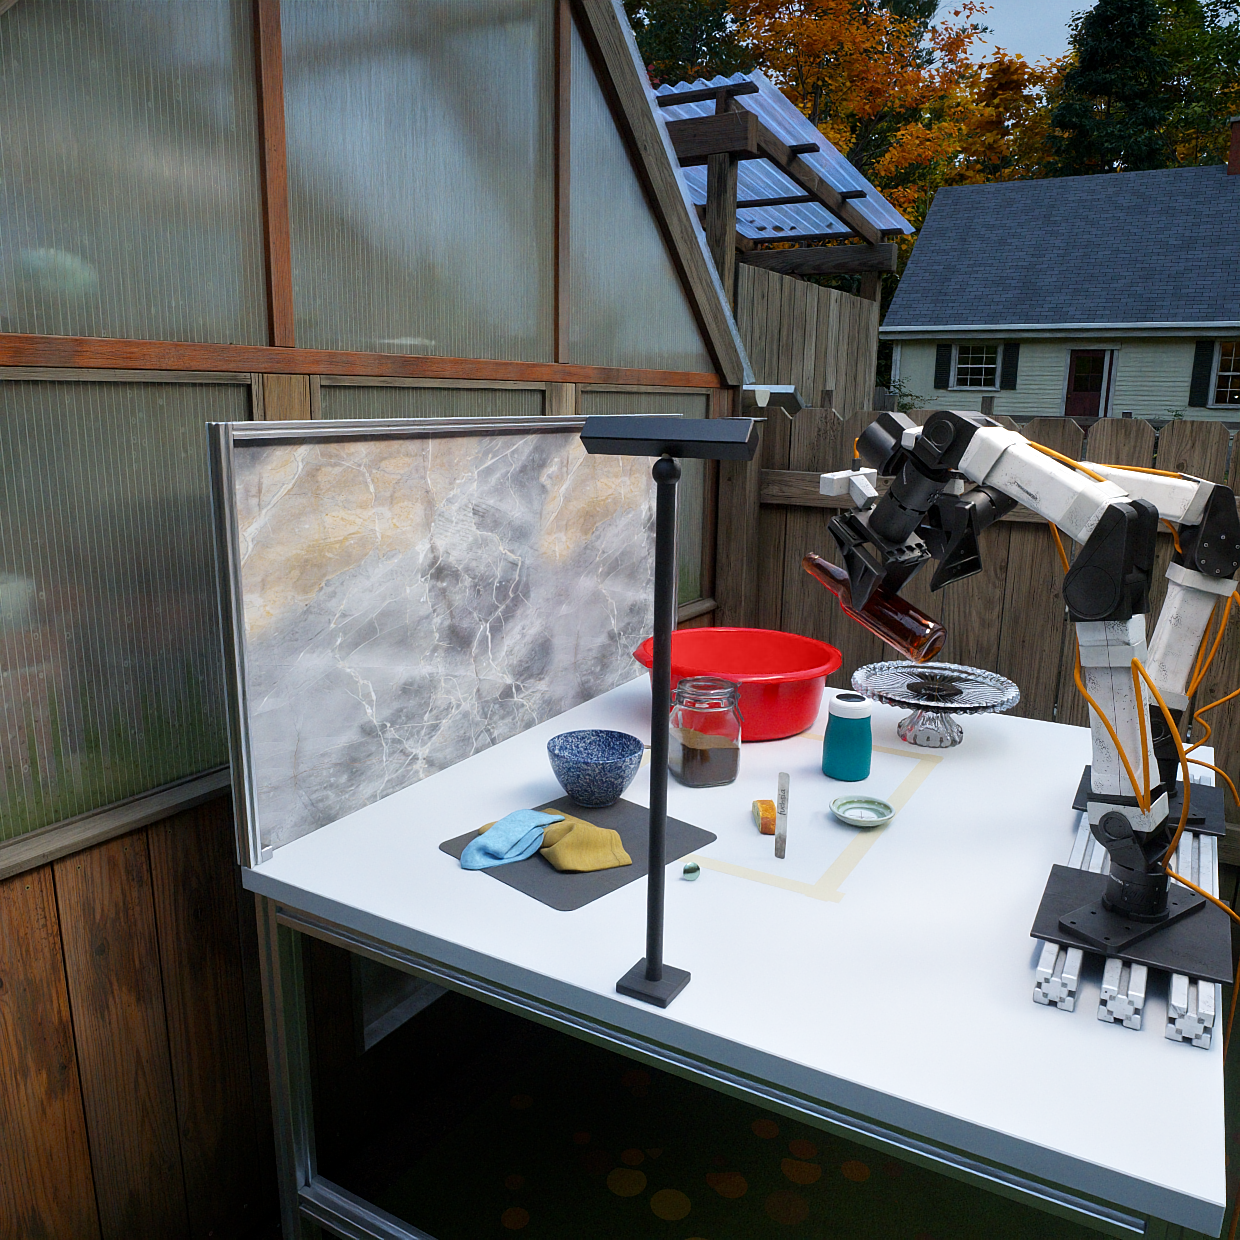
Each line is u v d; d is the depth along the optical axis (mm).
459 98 1736
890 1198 1699
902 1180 1739
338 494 1396
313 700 1402
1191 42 38313
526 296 1967
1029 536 2447
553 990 1084
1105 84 34424
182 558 1388
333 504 1390
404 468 1506
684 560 2686
